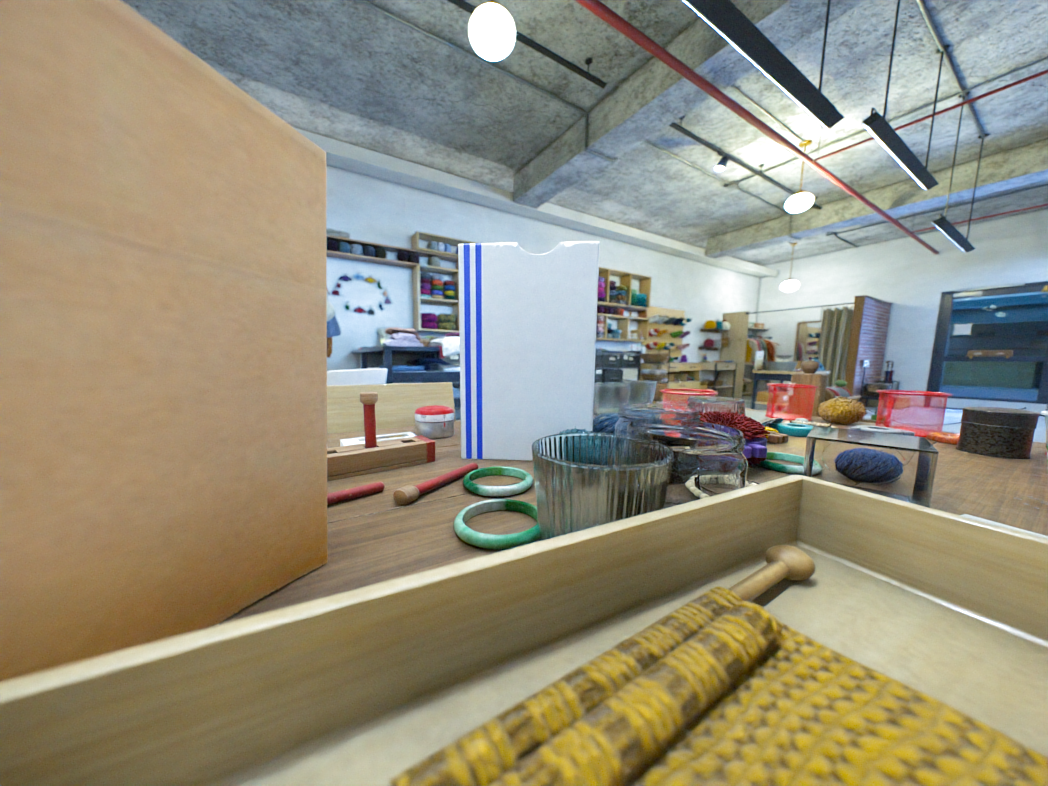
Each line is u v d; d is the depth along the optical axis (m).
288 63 2.285
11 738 0.079
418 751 0.107
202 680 0.094
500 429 0.431
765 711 0.111
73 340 0.112
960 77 2.362
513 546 0.229
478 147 3.180
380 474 0.380
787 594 0.180
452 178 3.348
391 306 3.478
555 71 2.335
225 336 0.155
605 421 0.470
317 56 2.231
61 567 0.113
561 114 2.744
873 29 2.024
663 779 0.093
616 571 0.160
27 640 0.107
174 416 0.139
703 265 6.076
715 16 1.015
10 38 0.097
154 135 0.127
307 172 0.188
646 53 2.193
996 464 0.432
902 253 5.429
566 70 2.326
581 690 0.112
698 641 0.126
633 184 3.832
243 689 0.098
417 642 0.120
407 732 0.112
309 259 0.192
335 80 2.423
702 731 0.105
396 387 0.883
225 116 0.149
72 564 0.115
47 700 0.081
